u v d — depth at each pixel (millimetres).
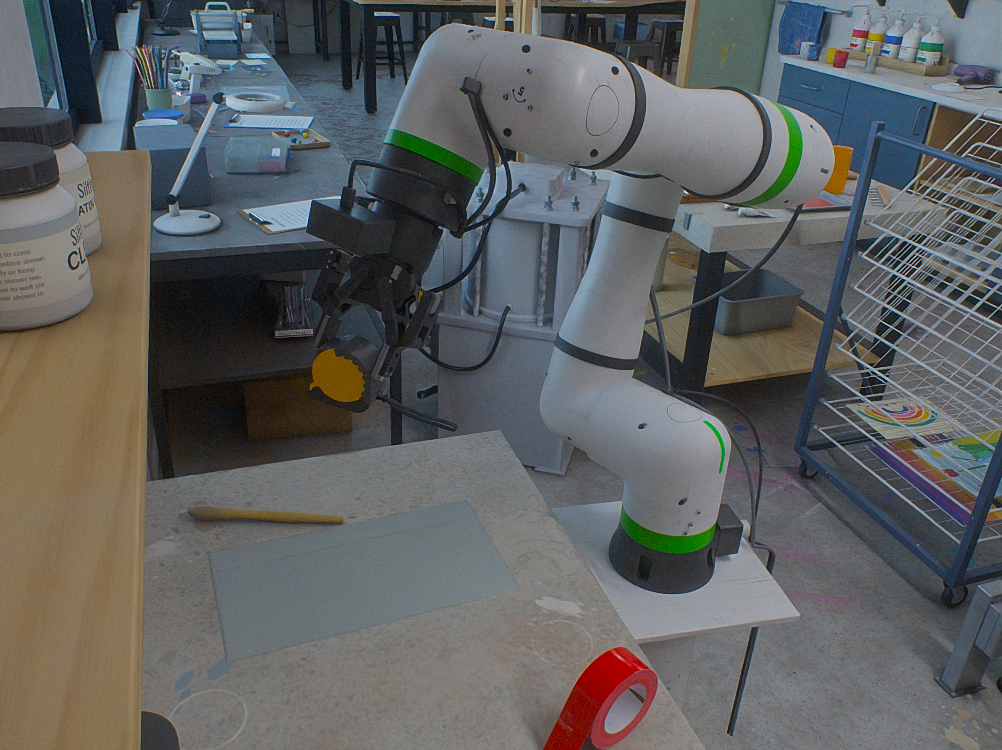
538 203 2473
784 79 5178
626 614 1182
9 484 417
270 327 2614
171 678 896
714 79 6119
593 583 1051
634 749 844
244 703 872
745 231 2670
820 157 1039
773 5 6010
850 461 2907
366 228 773
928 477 2473
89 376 514
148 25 5813
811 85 4963
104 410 481
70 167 644
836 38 5488
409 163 829
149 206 830
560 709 882
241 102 2084
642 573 1239
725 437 1150
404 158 830
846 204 2870
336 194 2609
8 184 526
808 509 2656
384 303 865
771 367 3056
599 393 1237
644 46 7605
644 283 1231
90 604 349
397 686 899
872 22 5191
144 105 3596
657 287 3626
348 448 2846
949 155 2071
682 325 3342
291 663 920
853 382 3415
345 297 887
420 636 962
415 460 1269
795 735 1912
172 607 986
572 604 1017
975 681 2043
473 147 838
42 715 301
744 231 2669
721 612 1193
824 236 2776
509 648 952
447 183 836
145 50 3021
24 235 535
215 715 858
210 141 3112
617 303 1224
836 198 2914
